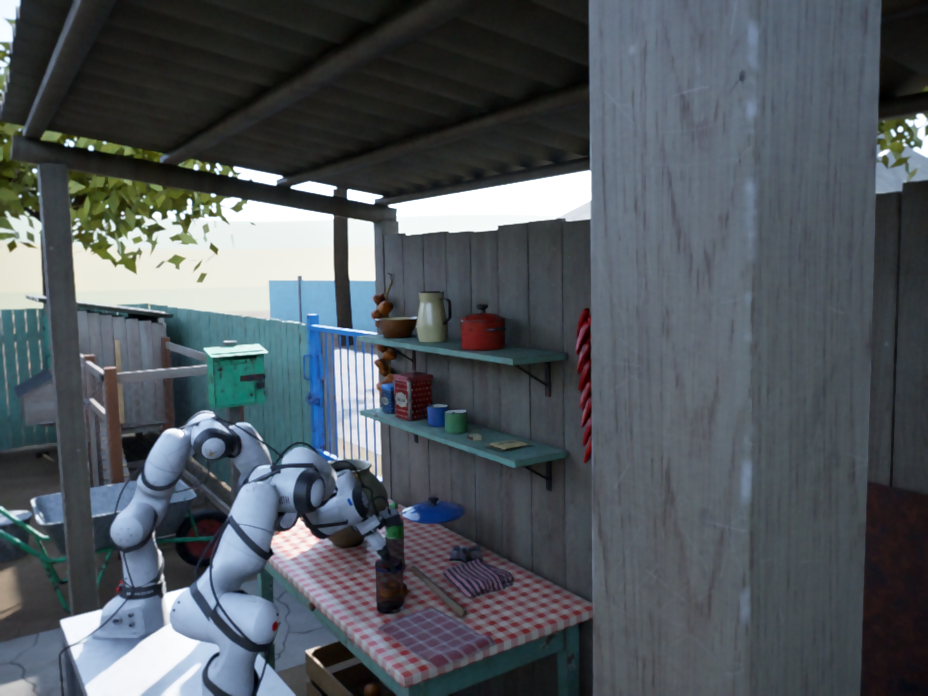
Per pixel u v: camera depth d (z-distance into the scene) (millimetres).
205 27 1635
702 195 299
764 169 284
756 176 282
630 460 343
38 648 3688
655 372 327
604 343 351
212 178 2995
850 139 314
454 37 1488
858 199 321
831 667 335
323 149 2616
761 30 277
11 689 3323
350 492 2188
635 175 328
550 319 2478
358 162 2545
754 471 293
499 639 2167
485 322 2524
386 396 3145
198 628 1599
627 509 347
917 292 1517
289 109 2217
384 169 2906
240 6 1411
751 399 290
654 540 334
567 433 2449
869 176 325
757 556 298
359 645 2197
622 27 328
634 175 328
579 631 2470
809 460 314
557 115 2015
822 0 297
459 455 3006
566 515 2482
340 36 1522
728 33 284
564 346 2430
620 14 328
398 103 1962
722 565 304
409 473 3370
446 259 2981
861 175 321
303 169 3041
